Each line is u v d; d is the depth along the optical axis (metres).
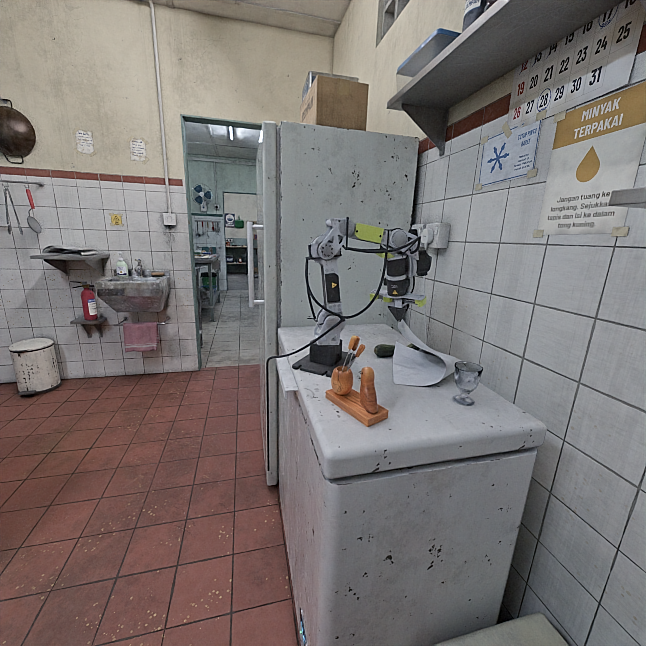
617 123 0.619
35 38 2.026
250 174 6.422
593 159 0.663
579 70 0.685
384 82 1.602
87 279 2.437
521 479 0.666
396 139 1.227
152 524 1.323
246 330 4.061
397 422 0.635
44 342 2.327
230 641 0.951
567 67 0.710
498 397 0.752
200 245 6.534
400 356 0.970
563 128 0.722
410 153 1.253
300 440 0.812
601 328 0.658
